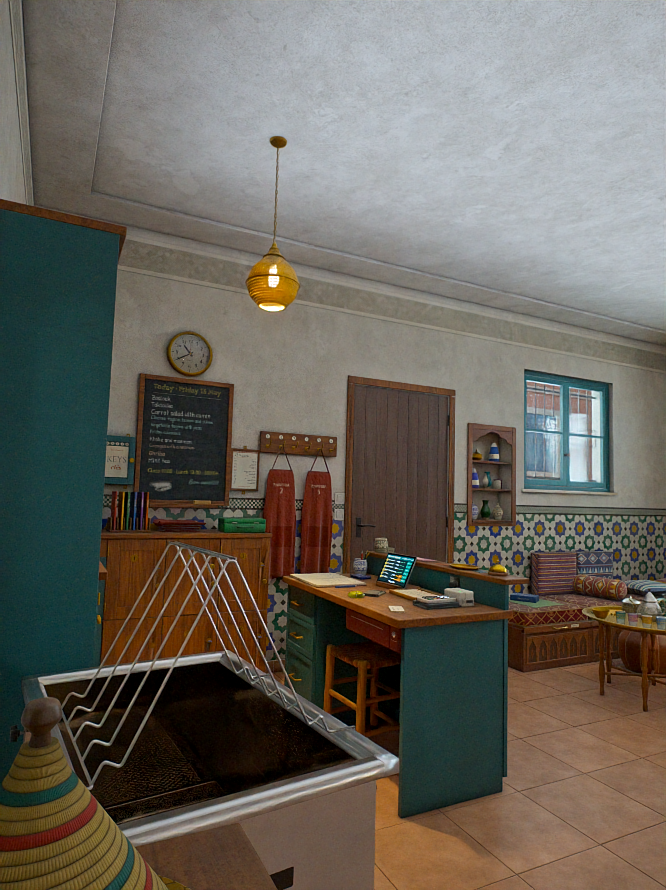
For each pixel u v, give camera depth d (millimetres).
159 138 2812
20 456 1593
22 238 1627
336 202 3375
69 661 1617
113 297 1729
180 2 2027
